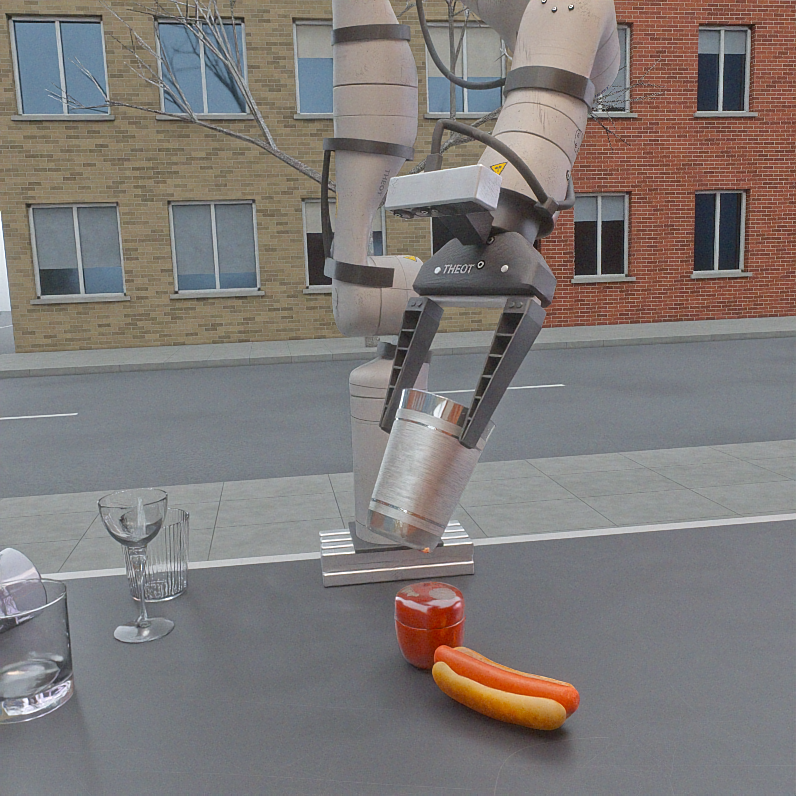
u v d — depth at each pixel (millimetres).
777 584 878
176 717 654
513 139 600
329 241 954
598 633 777
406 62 819
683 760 575
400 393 609
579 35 607
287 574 958
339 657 747
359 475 922
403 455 559
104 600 899
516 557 987
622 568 940
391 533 550
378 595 886
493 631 789
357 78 812
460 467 561
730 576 905
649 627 785
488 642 766
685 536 1041
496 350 561
